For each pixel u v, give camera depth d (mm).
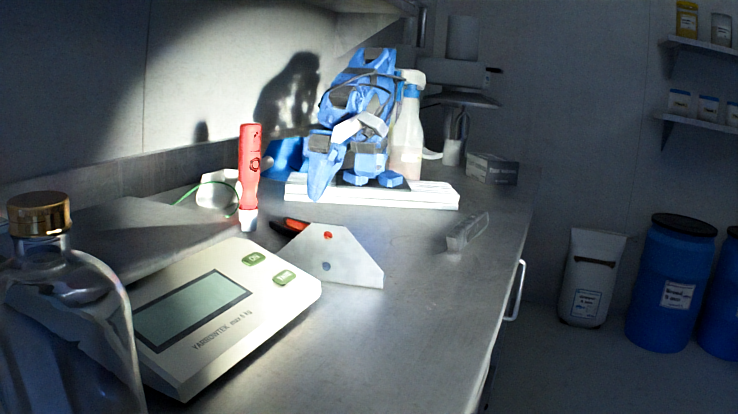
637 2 2235
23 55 578
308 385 383
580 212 2577
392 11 1416
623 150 2431
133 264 391
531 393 1870
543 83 2511
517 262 743
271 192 985
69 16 643
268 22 1188
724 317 2041
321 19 1442
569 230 2448
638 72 2318
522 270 977
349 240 568
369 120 707
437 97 1961
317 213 867
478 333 489
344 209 906
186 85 956
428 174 1297
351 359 428
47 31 609
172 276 430
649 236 2223
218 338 381
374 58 852
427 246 743
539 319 2540
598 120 2449
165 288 409
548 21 2430
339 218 848
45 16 598
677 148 2320
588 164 2513
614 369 2038
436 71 1997
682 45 2041
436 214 921
